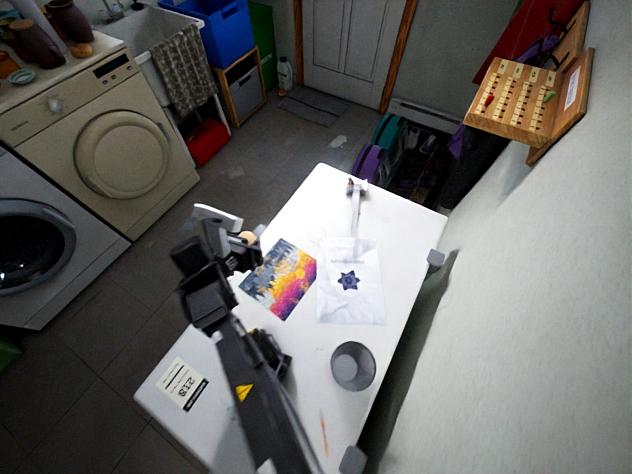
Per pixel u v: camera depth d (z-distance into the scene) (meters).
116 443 1.241
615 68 0.506
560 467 0.240
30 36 0.994
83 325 1.518
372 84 2.287
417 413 0.566
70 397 1.338
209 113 2.488
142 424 1.276
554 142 0.589
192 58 1.618
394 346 0.655
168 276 1.662
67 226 1.321
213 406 0.596
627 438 0.204
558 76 0.706
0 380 1.383
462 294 0.660
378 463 0.628
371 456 0.693
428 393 0.564
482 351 0.451
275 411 0.398
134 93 1.348
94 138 1.244
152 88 1.532
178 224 1.859
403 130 1.809
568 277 0.348
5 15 1.196
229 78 2.537
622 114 0.414
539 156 0.627
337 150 2.207
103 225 1.531
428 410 0.526
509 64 0.740
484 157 1.027
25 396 1.344
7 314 1.309
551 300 0.357
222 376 0.626
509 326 0.415
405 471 0.492
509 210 0.646
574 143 0.510
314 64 2.446
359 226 0.831
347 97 2.515
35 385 1.368
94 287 1.633
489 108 0.643
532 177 0.615
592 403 0.241
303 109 2.484
